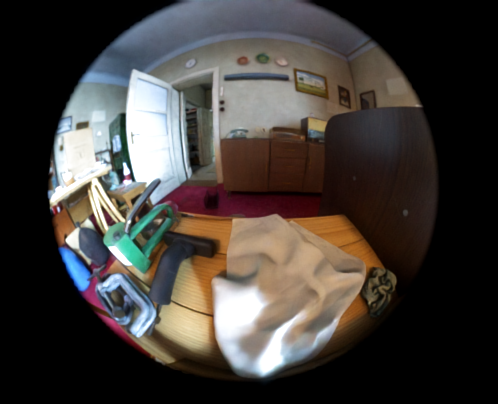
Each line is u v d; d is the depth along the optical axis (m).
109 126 0.857
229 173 1.273
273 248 0.196
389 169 0.087
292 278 0.134
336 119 0.229
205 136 3.224
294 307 0.080
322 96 1.042
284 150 1.099
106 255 0.300
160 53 0.622
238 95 1.242
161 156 1.383
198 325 0.058
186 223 0.274
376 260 0.086
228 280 0.121
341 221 0.244
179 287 0.112
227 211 1.213
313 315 0.060
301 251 0.160
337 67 0.665
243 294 0.098
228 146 1.141
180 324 0.051
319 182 1.200
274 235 0.225
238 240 0.222
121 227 0.123
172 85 1.136
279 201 1.387
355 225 0.208
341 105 1.032
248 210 1.228
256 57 0.884
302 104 1.189
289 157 1.124
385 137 0.079
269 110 1.305
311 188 1.246
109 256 0.336
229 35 0.637
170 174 1.648
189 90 1.942
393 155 0.070
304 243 0.169
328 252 0.165
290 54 0.781
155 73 0.939
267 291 0.117
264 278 0.125
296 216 1.080
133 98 0.576
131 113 0.647
